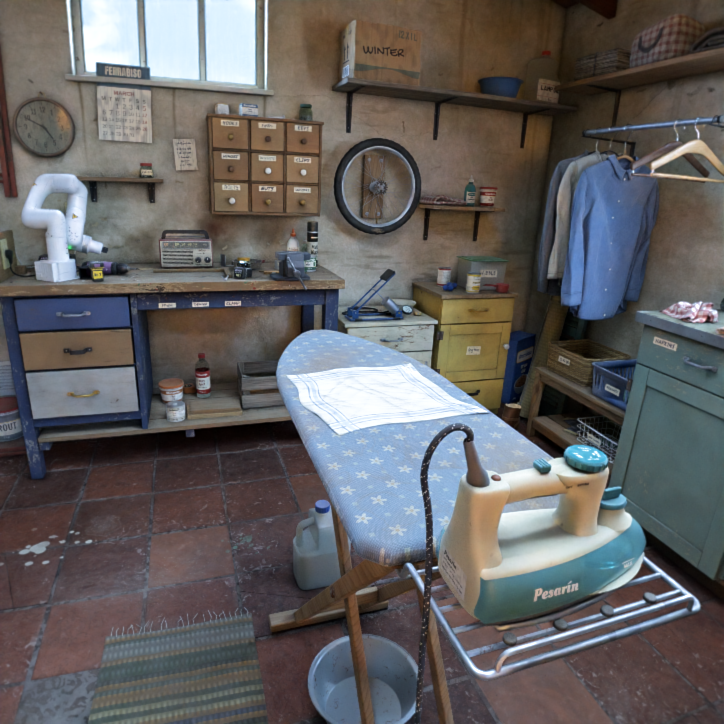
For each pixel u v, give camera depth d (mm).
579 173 2300
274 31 2491
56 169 2384
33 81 2246
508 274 3344
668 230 2395
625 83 2450
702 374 1675
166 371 2846
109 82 2321
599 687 1385
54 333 2076
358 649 1011
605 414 2345
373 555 605
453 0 2706
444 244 3136
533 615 495
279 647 1482
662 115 2374
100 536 1911
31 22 2174
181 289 2165
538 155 3148
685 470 1762
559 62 3002
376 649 1394
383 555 600
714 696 1356
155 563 1791
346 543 1073
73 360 2132
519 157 3112
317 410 963
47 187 2127
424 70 2776
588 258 2324
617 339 2739
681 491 1780
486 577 477
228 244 2742
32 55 2214
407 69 2516
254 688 1347
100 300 2094
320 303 2424
